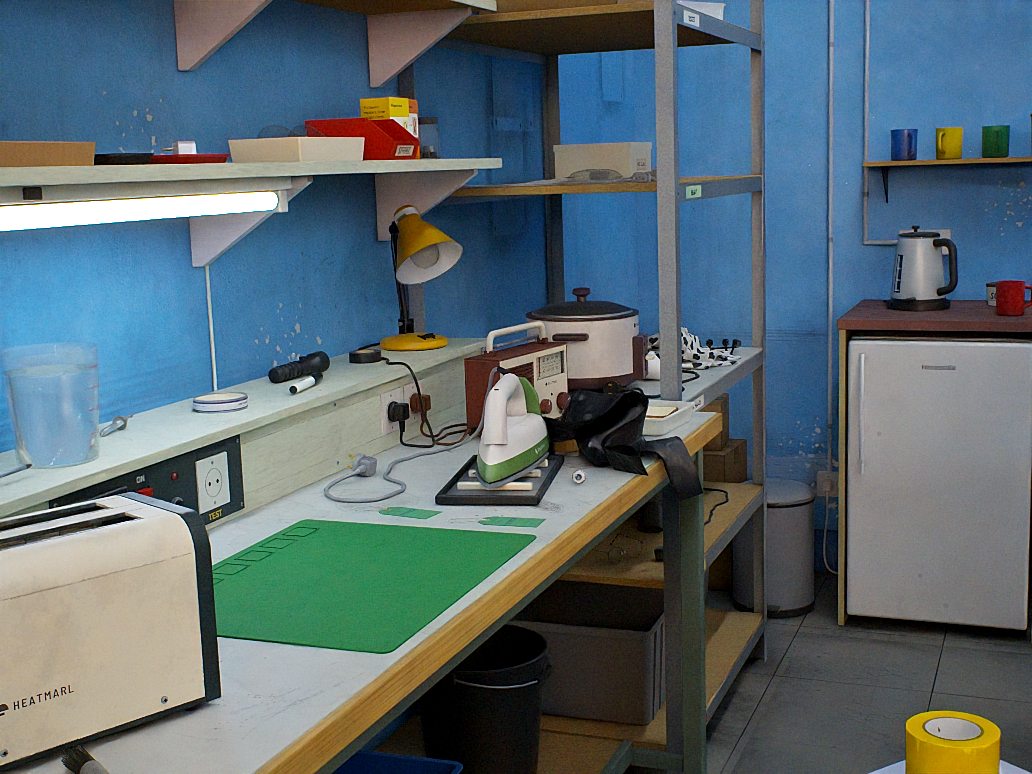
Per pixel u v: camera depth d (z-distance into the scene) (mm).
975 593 3758
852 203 4240
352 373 2394
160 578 1217
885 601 3854
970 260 4139
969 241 4131
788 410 4420
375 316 2788
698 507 2652
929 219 4163
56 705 1158
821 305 4326
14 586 1122
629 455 2174
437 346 2674
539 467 2198
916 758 1927
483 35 3025
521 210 3532
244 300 2334
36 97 1846
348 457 2282
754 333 3562
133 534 1208
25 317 1838
